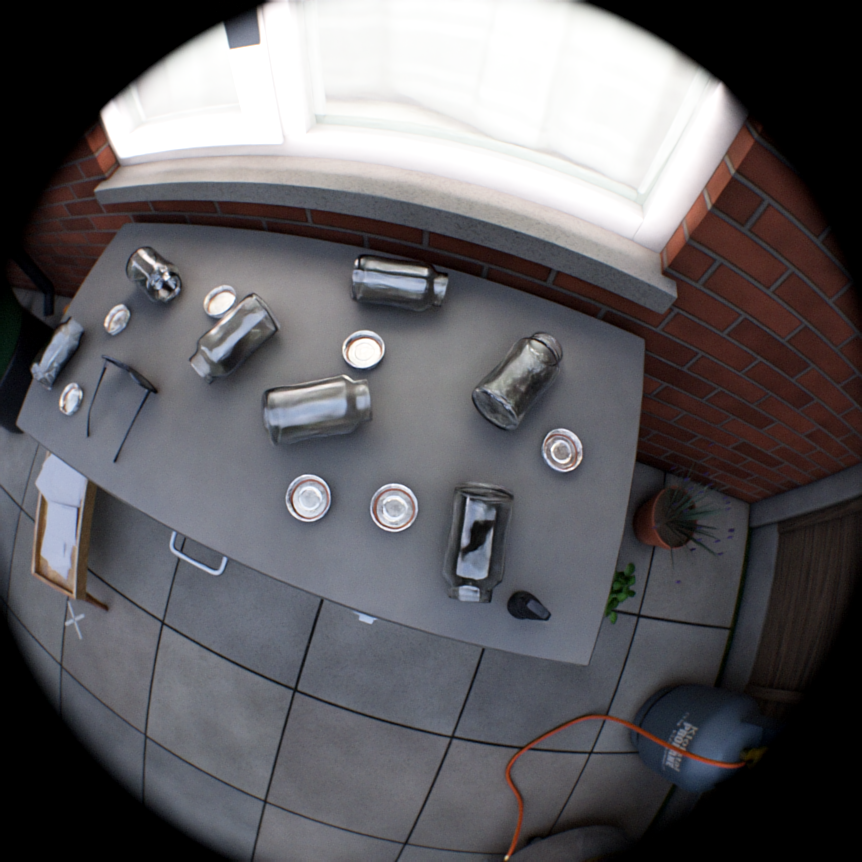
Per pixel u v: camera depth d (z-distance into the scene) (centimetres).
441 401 60.9
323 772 90.6
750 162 28.9
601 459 59.7
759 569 106.7
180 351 61.3
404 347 63.1
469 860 80.6
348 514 55.6
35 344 104.6
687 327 63.1
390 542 54.8
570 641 51.7
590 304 69.0
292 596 106.7
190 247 68.2
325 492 56.0
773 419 73.5
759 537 112.7
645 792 88.4
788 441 77.6
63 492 89.9
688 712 75.8
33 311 130.8
